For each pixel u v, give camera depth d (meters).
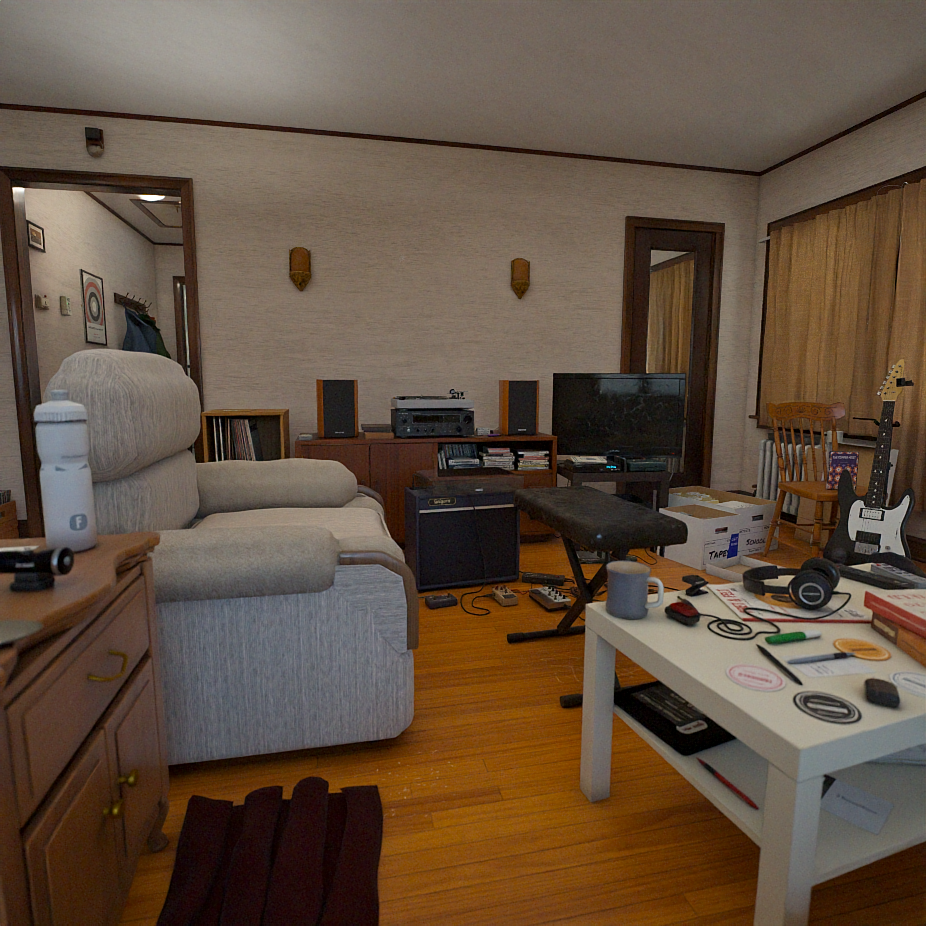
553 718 1.627
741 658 1.029
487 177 3.764
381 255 3.685
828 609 1.239
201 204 3.426
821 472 3.369
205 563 1.290
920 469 2.969
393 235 3.685
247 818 1.169
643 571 1.241
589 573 2.875
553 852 1.158
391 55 2.694
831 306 3.472
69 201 4.299
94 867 0.797
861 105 3.138
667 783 1.360
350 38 2.559
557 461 3.624
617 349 4.112
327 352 3.690
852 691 0.916
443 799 1.307
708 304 4.229
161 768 1.123
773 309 3.966
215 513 2.046
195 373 3.525
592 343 4.066
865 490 2.824
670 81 2.914
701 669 0.989
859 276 3.321
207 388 3.563
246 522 1.817
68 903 0.718
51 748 0.697
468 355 3.888
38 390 3.456
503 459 3.326
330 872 1.101
